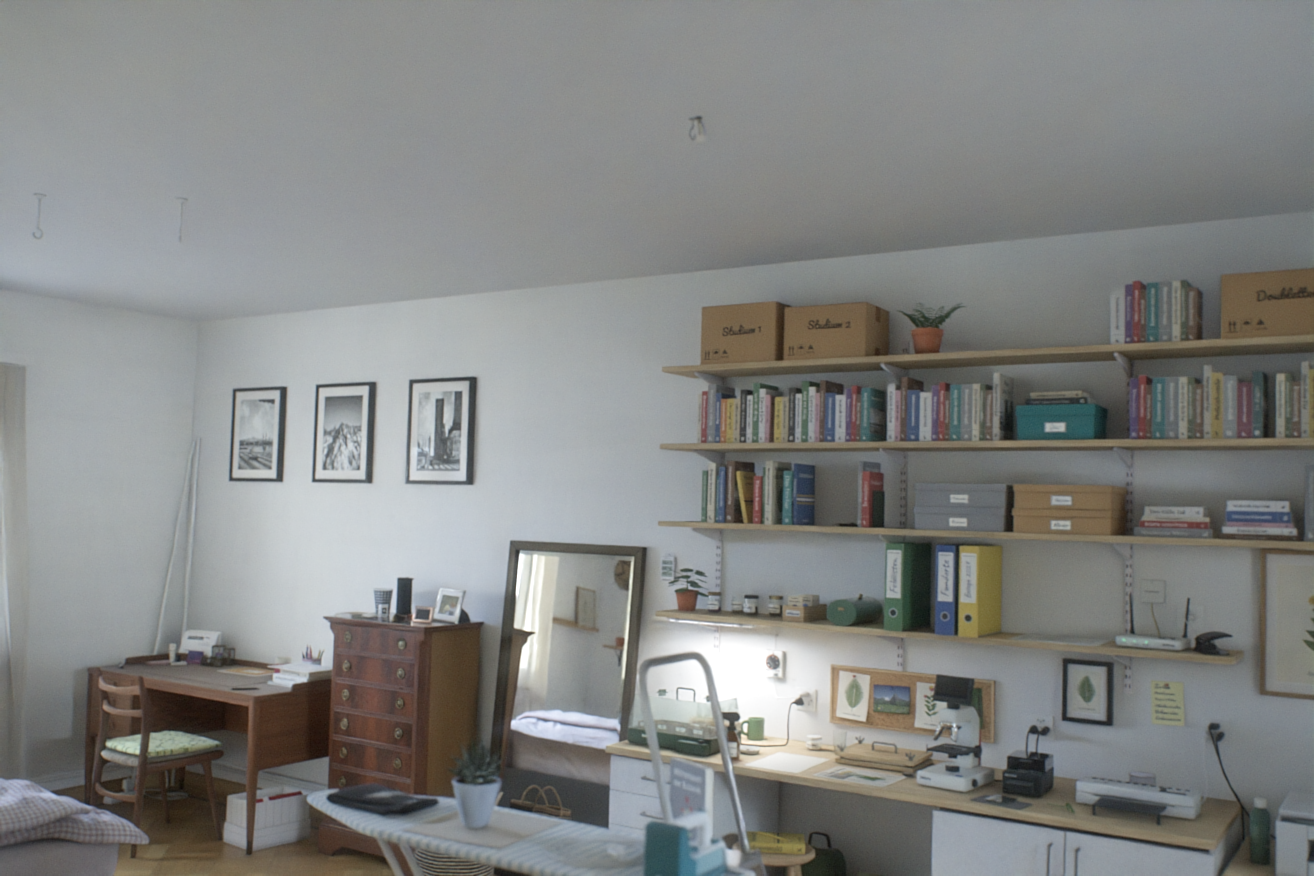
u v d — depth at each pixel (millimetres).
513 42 2715
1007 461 4470
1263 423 3804
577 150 3528
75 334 6538
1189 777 4061
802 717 4864
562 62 2830
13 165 3836
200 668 6475
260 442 6766
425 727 5439
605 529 5455
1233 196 3810
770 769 4299
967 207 4049
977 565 4204
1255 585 3987
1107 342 4297
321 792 3196
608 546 5395
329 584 6424
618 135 3375
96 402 6639
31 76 3008
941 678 4159
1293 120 3077
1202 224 4145
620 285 5491
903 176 3702
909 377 4455
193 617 7042
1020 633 4404
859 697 4721
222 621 6894
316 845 5832
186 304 6538
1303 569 3893
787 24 2573
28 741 6298
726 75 2886
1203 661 3809
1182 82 2838
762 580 5001
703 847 2582
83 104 3218
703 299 5242
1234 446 3845
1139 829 3581
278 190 4072
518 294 5822
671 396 5303
